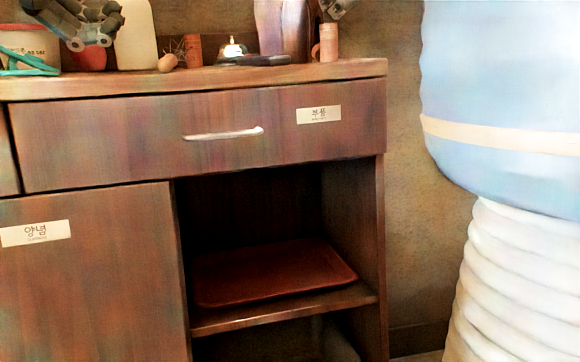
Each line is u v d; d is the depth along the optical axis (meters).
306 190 1.310
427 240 1.465
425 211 1.443
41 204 0.812
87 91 0.791
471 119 0.504
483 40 0.470
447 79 0.522
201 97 0.834
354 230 1.110
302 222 1.327
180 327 0.912
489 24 0.456
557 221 0.524
